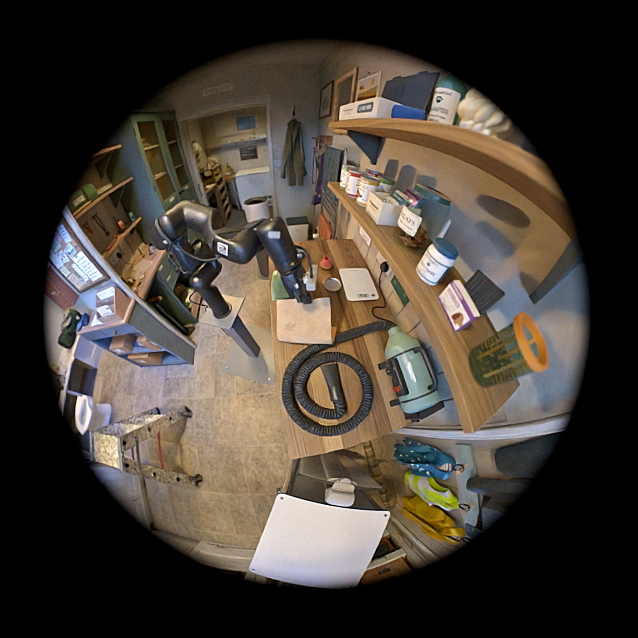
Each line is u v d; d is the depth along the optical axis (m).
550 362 0.131
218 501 0.742
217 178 2.139
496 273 0.262
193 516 0.584
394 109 0.181
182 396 1.210
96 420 0.654
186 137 0.949
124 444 0.399
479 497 0.232
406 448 0.717
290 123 1.099
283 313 0.631
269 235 0.350
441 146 0.190
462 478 0.355
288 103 0.927
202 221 0.354
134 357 1.056
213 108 0.751
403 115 0.182
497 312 0.273
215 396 1.267
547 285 0.116
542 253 0.137
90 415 0.552
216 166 2.000
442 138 0.125
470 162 0.198
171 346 1.105
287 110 0.997
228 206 2.956
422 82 0.141
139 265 0.946
